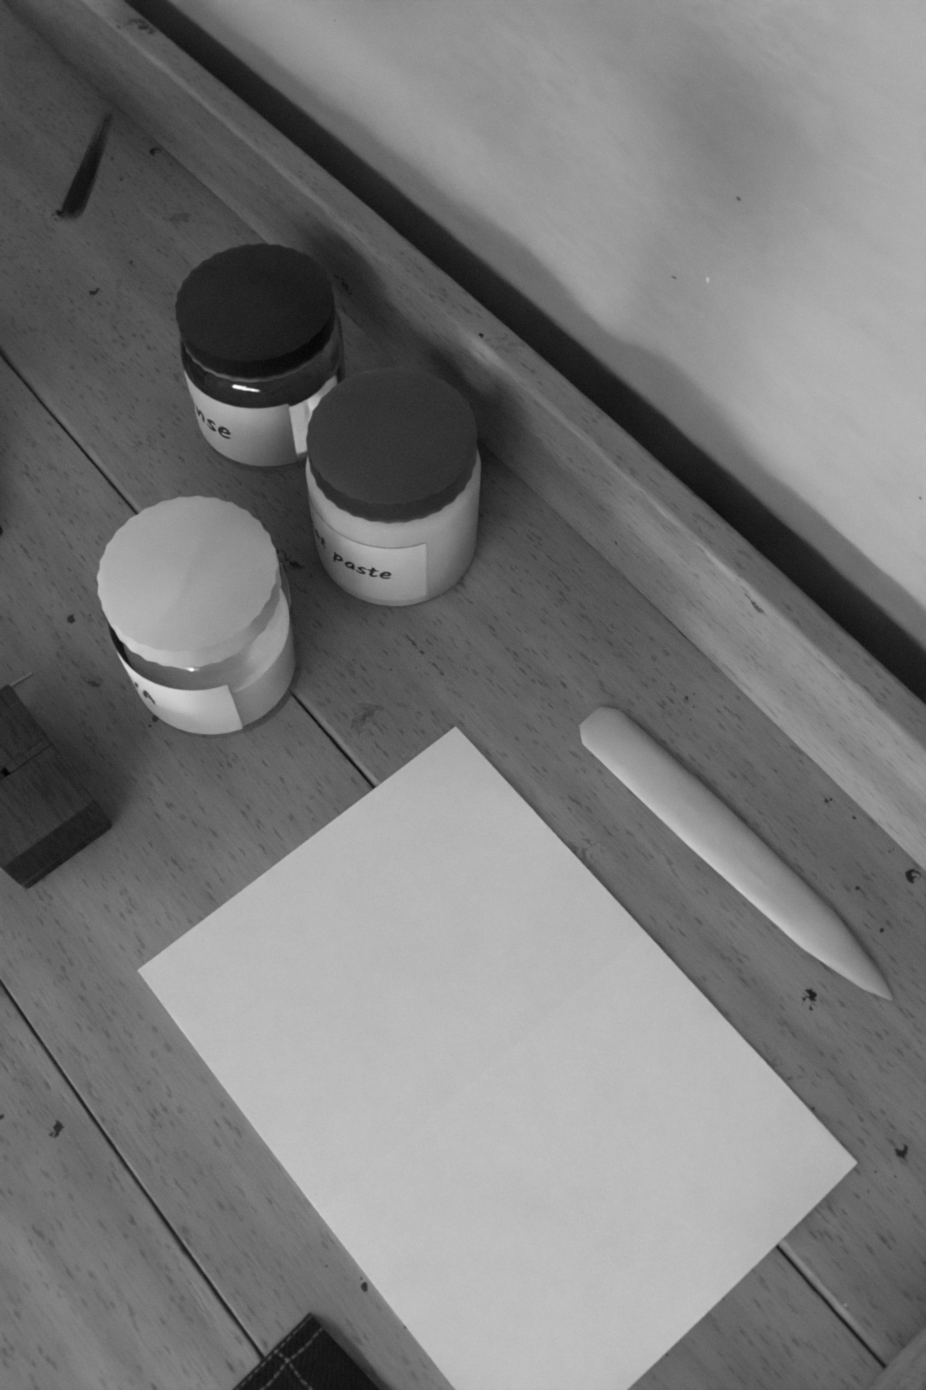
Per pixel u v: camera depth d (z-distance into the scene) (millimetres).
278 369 453
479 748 456
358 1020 412
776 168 347
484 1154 393
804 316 376
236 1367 366
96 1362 367
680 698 464
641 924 427
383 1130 396
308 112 551
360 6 464
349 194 500
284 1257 381
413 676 469
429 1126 397
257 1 524
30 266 565
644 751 451
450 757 453
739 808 445
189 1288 377
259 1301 375
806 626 409
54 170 594
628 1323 370
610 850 439
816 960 420
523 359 460
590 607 482
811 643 407
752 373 415
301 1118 398
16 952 424
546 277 481
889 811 427
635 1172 390
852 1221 383
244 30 550
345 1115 399
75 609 484
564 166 427
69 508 505
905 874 433
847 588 446
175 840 442
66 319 550
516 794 447
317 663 472
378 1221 384
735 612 432
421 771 451
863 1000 414
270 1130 397
